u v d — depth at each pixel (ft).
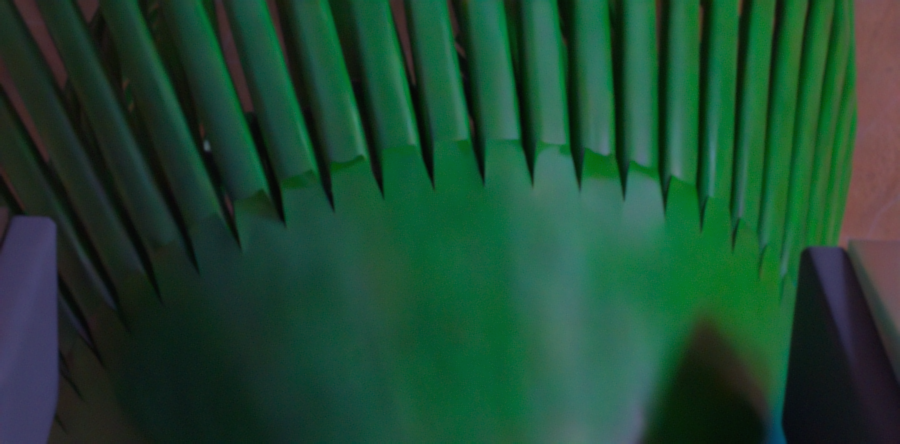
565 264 0.339
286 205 0.343
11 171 0.368
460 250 0.337
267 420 0.331
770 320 0.364
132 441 0.346
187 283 0.345
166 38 0.388
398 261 0.336
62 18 0.367
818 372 0.327
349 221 0.340
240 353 0.337
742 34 0.385
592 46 0.359
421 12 0.354
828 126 0.404
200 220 0.347
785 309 0.370
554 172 0.346
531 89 0.352
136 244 0.353
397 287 0.334
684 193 0.357
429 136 0.346
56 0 0.369
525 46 0.355
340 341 0.332
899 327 0.311
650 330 0.340
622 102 0.358
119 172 0.355
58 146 0.363
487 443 0.323
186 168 0.350
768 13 0.389
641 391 0.334
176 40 0.358
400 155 0.344
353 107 0.347
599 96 0.355
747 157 0.371
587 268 0.340
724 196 0.363
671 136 0.360
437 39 0.352
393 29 0.353
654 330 0.340
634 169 0.353
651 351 0.338
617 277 0.342
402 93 0.348
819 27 0.406
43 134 0.365
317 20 0.353
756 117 0.376
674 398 0.337
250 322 0.338
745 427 0.346
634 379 0.334
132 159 0.355
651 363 0.337
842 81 0.415
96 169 0.359
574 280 0.338
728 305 0.354
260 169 0.346
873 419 0.297
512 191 0.343
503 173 0.344
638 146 0.355
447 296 0.333
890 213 0.565
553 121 0.350
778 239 0.372
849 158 0.425
